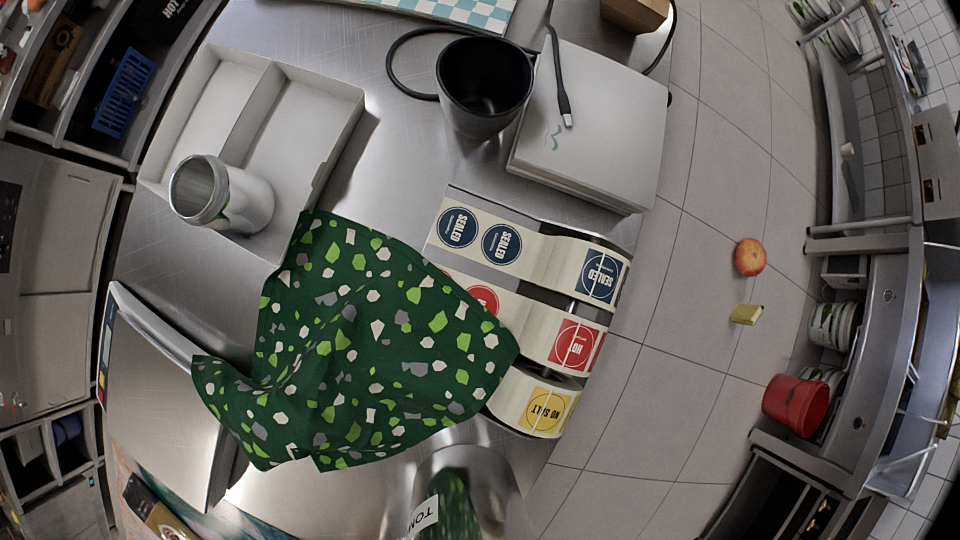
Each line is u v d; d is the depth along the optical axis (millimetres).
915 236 430
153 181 354
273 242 359
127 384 291
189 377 292
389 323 328
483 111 359
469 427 352
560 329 274
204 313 356
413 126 365
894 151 744
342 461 349
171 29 1090
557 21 371
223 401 275
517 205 361
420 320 324
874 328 655
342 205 361
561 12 372
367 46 369
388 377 319
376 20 370
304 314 355
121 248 359
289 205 360
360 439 298
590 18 372
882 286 654
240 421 263
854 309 896
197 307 356
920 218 392
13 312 588
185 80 333
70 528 662
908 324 413
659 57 350
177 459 287
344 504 347
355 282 356
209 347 354
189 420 290
